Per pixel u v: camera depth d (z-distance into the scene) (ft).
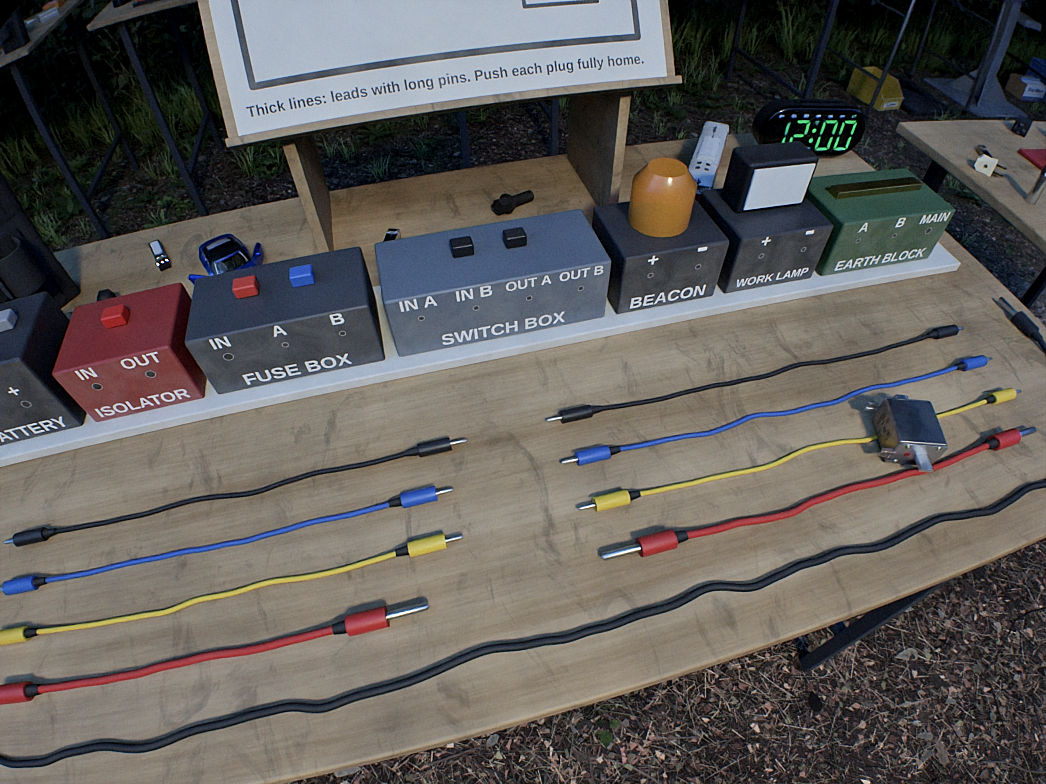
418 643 1.272
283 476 1.543
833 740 3.255
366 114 1.618
